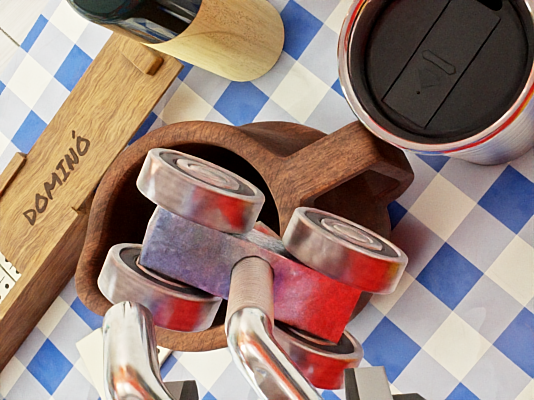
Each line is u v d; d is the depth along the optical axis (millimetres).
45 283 599
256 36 529
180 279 202
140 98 557
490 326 516
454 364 523
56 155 579
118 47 551
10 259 590
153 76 554
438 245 529
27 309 606
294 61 568
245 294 174
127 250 212
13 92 650
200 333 391
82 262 411
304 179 381
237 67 542
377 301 541
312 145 381
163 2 426
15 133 648
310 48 564
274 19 555
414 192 535
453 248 525
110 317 143
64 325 626
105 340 139
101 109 567
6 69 653
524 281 509
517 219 512
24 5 1555
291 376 149
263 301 173
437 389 526
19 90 648
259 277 187
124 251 211
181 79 598
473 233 521
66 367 624
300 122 565
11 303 583
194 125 399
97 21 422
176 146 408
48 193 580
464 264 522
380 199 464
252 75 567
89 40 627
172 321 198
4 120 652
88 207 588
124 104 561
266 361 153
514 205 513
